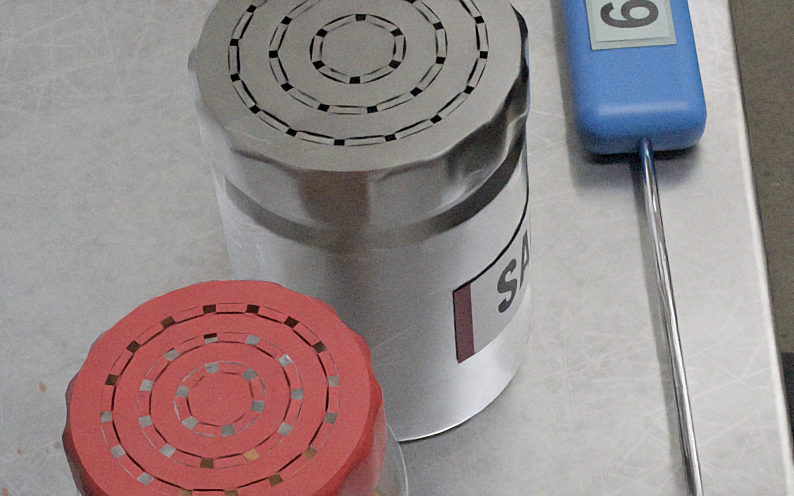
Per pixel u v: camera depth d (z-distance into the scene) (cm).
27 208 56.3
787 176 173.0
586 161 56.1
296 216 44.6
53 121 58.2
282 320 37.3
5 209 56.3
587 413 51.2
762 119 177.1
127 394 36.6
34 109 58.5
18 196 56.6
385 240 45.2
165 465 35.6
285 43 45.8
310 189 43.7
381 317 47.1
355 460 35.6
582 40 56.7
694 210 54.9
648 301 53.1
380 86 44.8
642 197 55.3
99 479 35.5
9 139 57.9
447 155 43.6
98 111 58.4
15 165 57.3
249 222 46.2
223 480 35.3
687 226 54.6
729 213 54.7
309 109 44.5
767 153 174.7
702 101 55.3
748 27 183.8
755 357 51.9
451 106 44.4
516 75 44.8
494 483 50.1
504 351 50.4
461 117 44.1
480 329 48.7
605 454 50.4
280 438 35.8
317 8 46.4
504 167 46.2
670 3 57.2
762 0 185.7
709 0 59.6
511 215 47.3
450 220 45.4
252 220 46.0
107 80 59.1
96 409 36.4
